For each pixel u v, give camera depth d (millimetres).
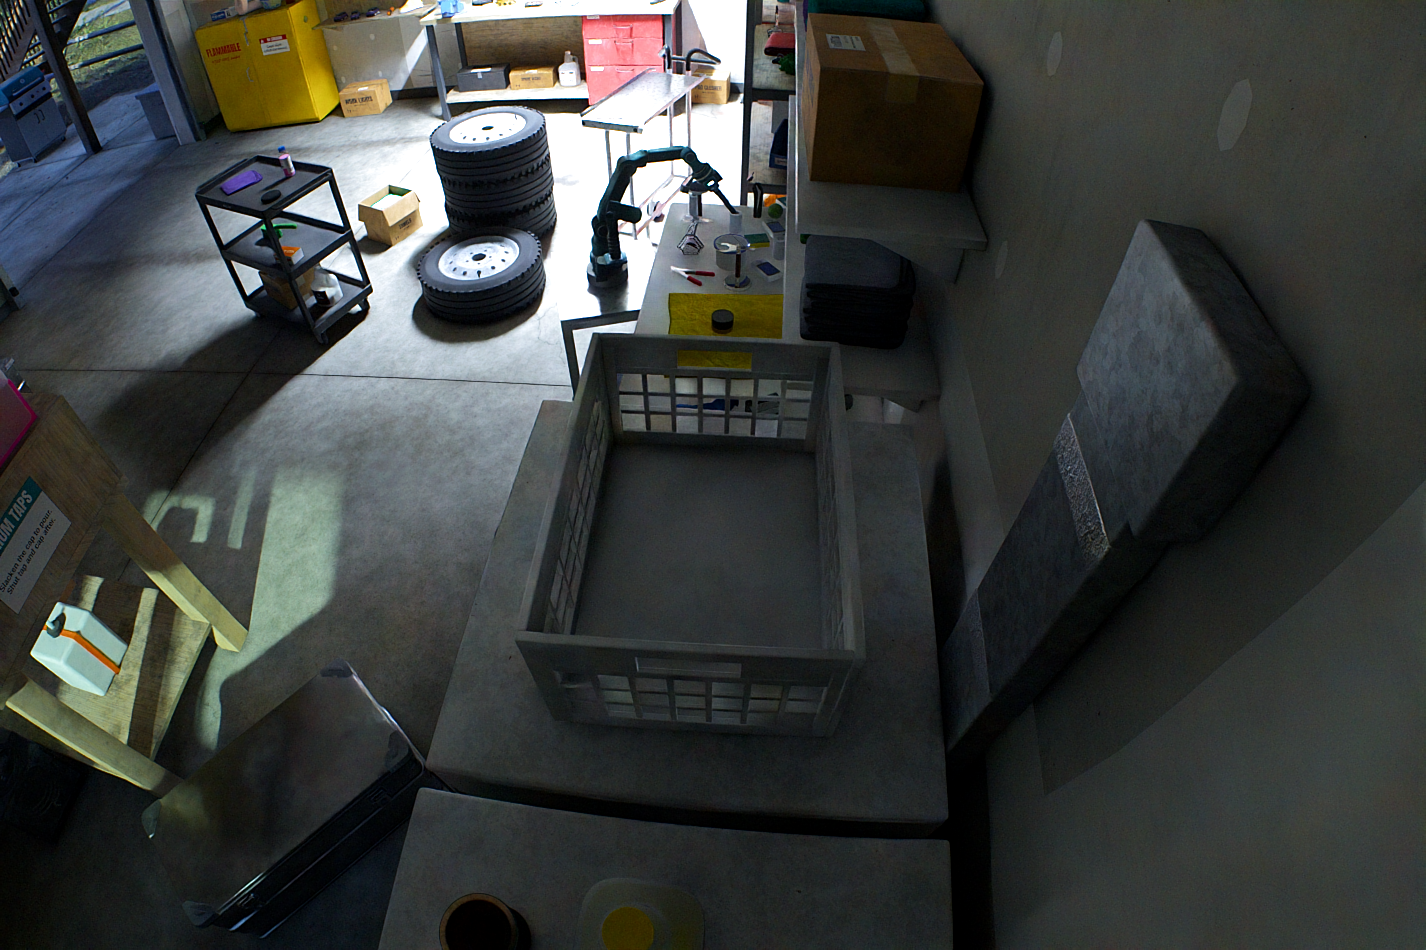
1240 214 424
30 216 5020
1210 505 435
